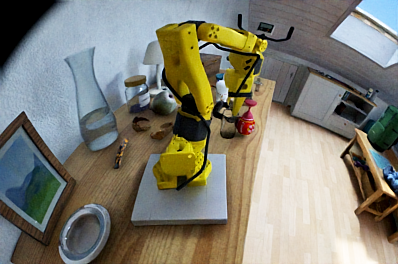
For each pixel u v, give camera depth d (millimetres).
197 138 260
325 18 882
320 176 1866
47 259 158
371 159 1549
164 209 257
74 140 250
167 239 257
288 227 1430
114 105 345
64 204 203
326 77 1785
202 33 113
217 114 411
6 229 100
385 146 1641
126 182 272
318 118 2353
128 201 259
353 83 2020
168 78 169
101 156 275
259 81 675
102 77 236
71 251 171
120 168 280
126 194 263
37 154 119
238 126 391
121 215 245
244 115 371
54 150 196
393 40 967
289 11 891
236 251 284
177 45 112
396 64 1139
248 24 1183
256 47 202
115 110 361
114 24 142
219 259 270
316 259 1375
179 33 96
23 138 79
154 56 293
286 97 2404
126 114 354
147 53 279
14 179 81
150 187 266
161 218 250
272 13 957
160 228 260
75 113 214
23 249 133
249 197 339
